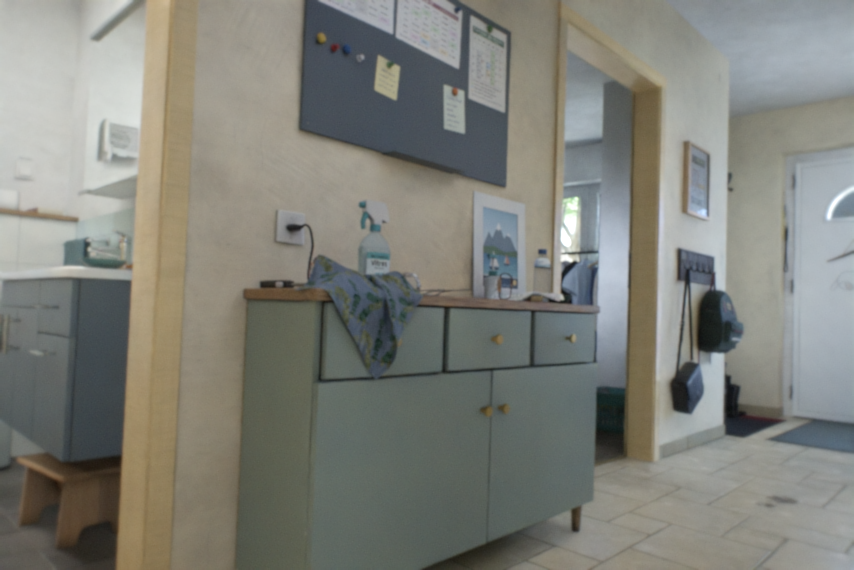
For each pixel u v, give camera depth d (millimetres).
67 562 1739
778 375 4917
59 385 1742
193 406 1432
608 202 4514
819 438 4024
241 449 1496
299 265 1644
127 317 1811
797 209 4990
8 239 2850
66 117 3202
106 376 1769
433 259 2023
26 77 3072
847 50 3902
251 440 1465
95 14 3040
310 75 1654
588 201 6371
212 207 1467
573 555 1921
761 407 4980
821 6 3376
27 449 2904
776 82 4460
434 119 2007
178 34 1393
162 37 1411
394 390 1451
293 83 1631
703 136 3772
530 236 2427
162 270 1367
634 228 3364
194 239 1434
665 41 3364
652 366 3253
